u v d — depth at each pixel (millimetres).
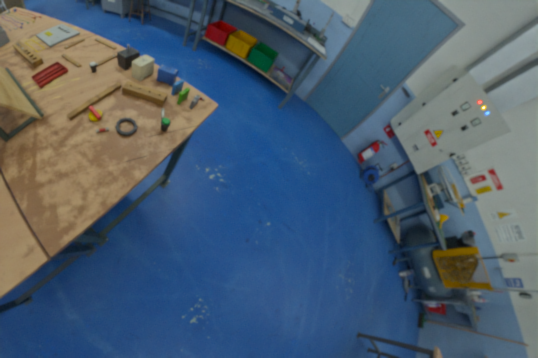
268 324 712
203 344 732
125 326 838
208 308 855
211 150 1383
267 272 909
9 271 344
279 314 730
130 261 1037
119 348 763
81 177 457
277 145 1386
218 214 1145
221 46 1863
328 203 1064
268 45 1687
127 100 576
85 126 532
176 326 819
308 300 711
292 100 1690
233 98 1666
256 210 1131
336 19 704
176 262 1018
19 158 489
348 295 560
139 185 1273
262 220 1091
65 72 659
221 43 1846
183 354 712
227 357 648
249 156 1344
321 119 1555
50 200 430
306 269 846
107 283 974
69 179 455
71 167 471
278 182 1218
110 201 426
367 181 1009
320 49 860
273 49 1595
